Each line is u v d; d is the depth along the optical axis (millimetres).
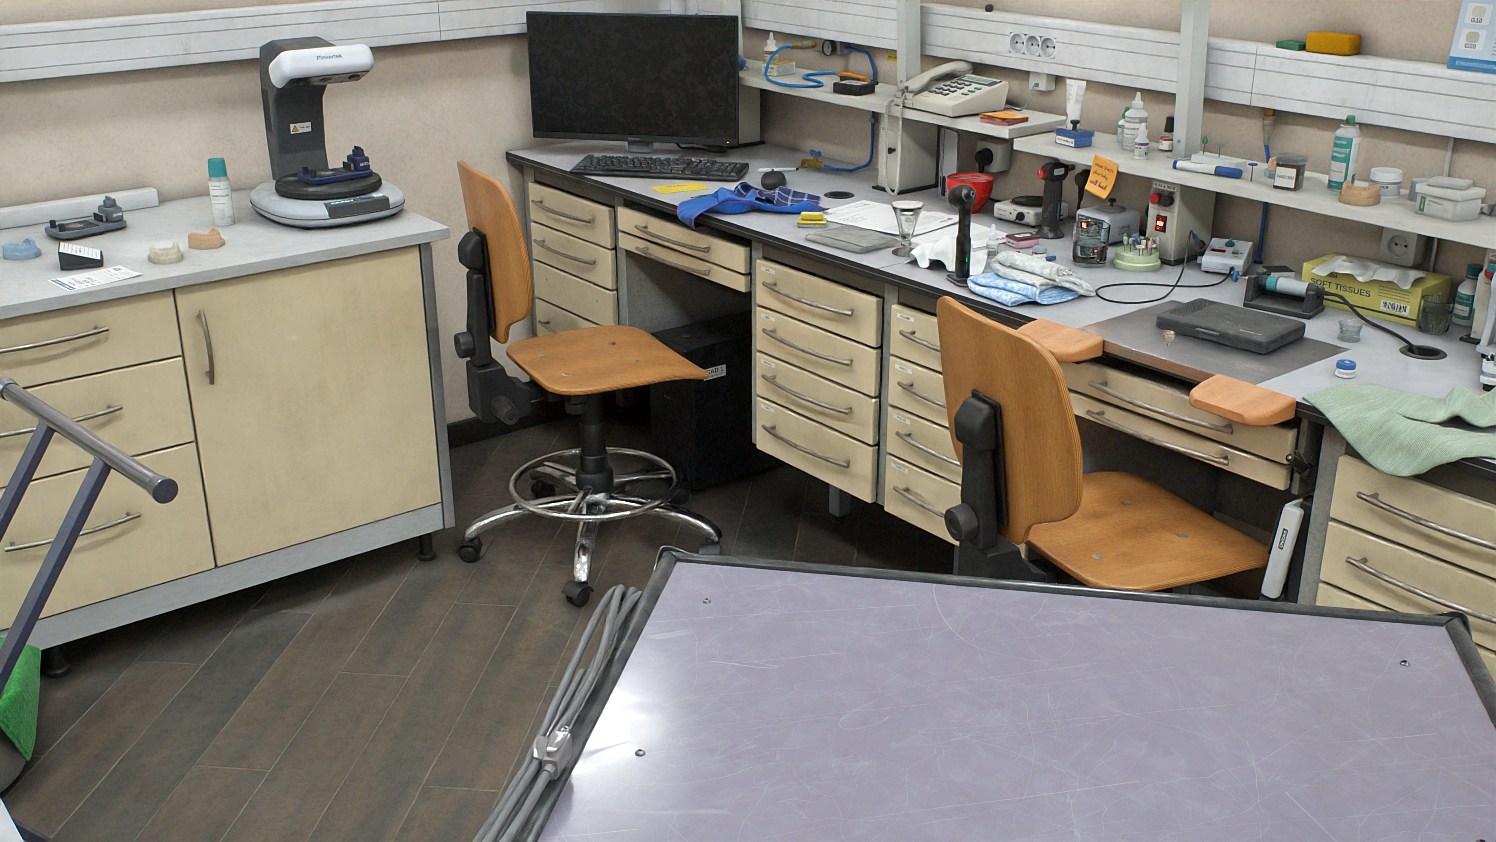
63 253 2989
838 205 3494
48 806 2705
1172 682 1115
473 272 3290
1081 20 3242
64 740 2901
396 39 3740
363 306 3266
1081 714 1075
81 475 2992
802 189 3649
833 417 3256
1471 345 2544
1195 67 2911
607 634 1138
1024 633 1183
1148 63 3061
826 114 3972
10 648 1991
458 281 4122
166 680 3103
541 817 957
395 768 2811
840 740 1045
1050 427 2239
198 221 3374
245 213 3442
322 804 2708
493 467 4127
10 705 2693
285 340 3177
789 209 3404
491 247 3236
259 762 2830
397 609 3381
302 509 3320
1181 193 2968
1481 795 985
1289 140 2916
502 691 3059
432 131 3940
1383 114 2690
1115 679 1119
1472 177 2650
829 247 3148
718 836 946
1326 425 2273
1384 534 2261
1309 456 2380
